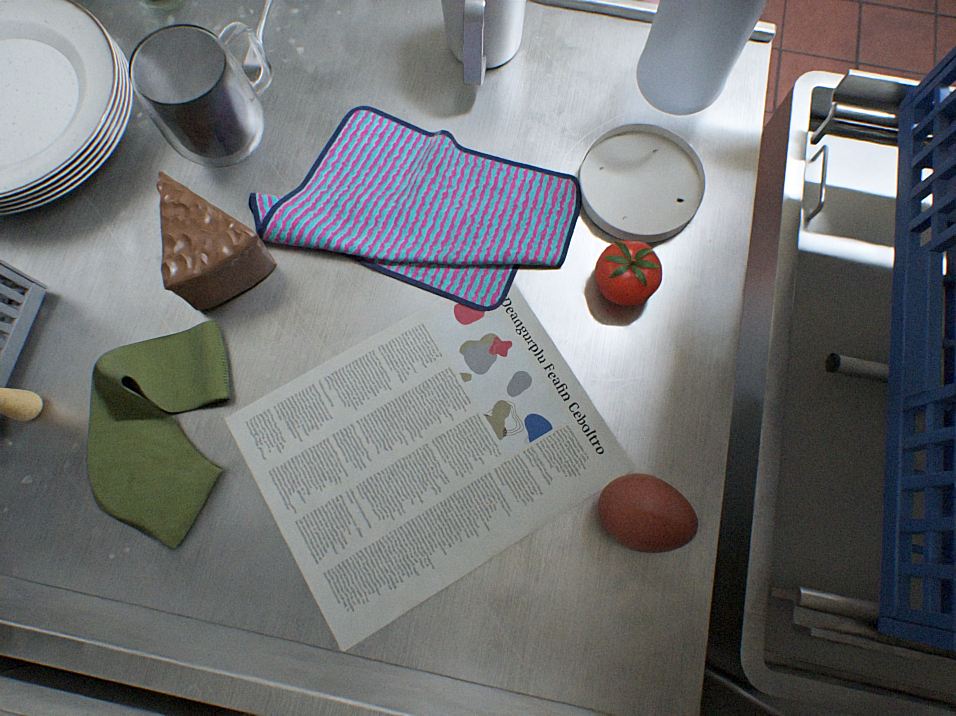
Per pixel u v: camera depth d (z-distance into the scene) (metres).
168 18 0.662
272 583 0.513
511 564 0.518
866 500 0.649
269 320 0.574
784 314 0.641
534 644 0.502
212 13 0.664
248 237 0.523
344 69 0.646
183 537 0.515
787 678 0.551
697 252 0.594
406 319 0.573
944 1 1.735
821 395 0.678
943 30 1.709
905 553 0.501
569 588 0.514
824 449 0.667
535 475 0.535
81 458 0.540
